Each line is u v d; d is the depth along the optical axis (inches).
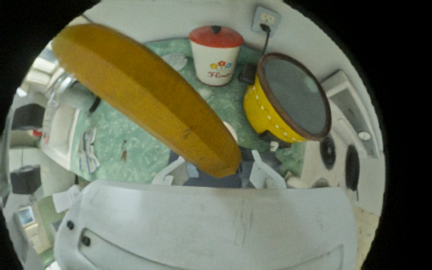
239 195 2.00
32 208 26.54
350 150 9.74
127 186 2.56
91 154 16.23
